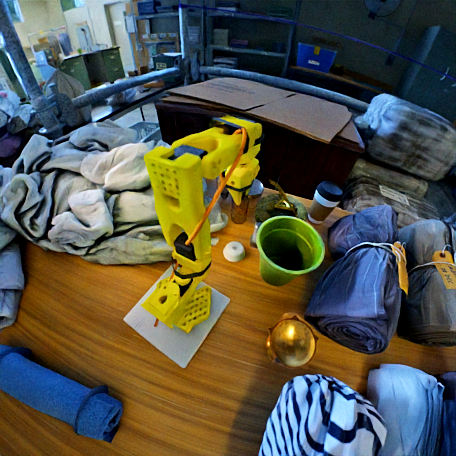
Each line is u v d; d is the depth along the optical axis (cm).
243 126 22.1
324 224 49.0
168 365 27.7
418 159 77.2
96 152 42.2
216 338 31.0
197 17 211.0
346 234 39.2
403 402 20.9
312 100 82.1
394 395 22.4
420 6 128.5
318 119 65.2
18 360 20.0
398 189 80.8
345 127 67.3
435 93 176.5
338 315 26.7
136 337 29.5
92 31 366.3
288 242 37.2
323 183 42.0
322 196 40.7
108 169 37.0
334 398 18.8
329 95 99.9
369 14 160.3
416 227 39.6
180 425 23.1
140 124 191.6
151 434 21.8
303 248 35.1
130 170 35.3
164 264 37.9
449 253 31.2
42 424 19.2
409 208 72.6
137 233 34.6
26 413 19.3
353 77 229.9
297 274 29.1
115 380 25.3
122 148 36.6
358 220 38.4
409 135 69.7
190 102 65.4
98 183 36.3
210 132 21.2
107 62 315.6
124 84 79.4
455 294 26.7
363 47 195.6
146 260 37.3
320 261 28.6
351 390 18.4
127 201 33.7
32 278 32.3
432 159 71.4
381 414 22.0
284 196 40.1
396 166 82.8
